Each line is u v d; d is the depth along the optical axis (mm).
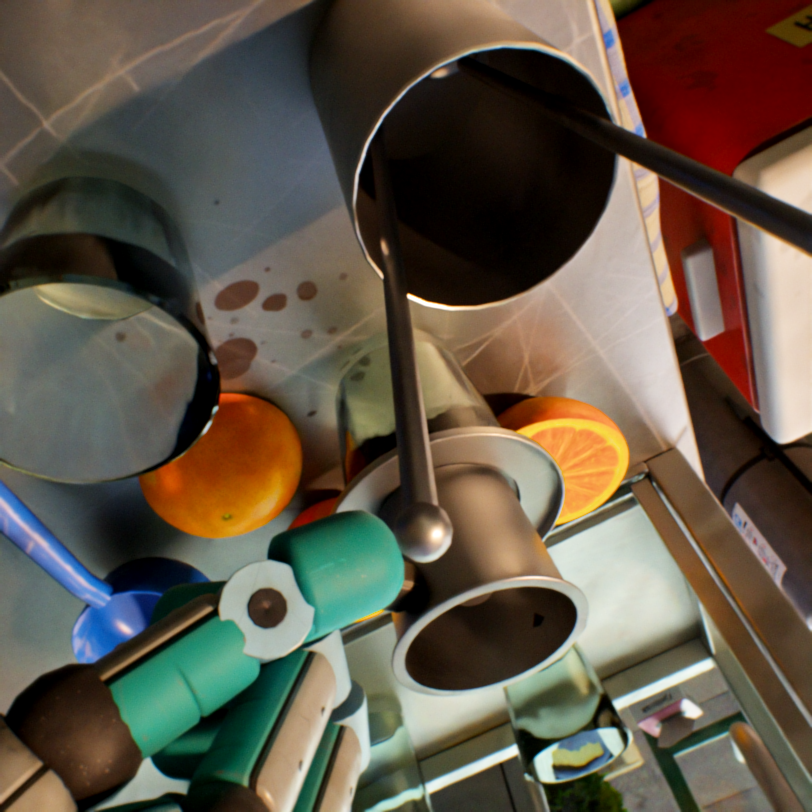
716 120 532
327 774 173
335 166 214
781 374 602
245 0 235
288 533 167
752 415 1432
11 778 126
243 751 145
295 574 159
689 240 635
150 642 147
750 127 509
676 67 595
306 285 309
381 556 166
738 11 609
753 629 364
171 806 132
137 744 140
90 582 344
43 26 227
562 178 223
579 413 347
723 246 566
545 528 311
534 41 172
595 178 207
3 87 235
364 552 164
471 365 360
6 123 242
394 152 277
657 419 420
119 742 136
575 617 259
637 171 437
